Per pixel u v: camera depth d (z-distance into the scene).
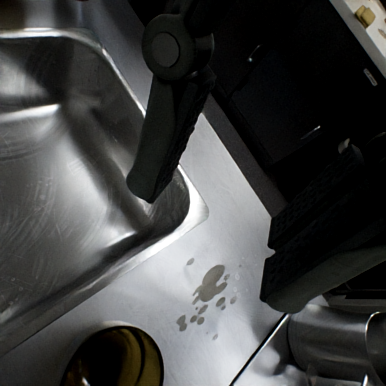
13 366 0.234
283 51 1.330
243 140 1.826
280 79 1.403
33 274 0.385
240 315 0.352
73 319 0.265
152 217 0.477
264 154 1.768
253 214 0.427
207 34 0.071
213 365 0.312
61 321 0.260
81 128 0.497
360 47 1.097
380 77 1.091
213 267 0.359
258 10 1.334
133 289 0.302
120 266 0.303
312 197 0.094
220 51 1.602
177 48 0.062
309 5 1.166
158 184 0.090
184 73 0.066
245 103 1.633
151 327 0.296
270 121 1.558
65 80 0.448
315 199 0.090
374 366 0.335
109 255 0.432
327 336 0.326
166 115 0.073
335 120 1.289
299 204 0.101
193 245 0.357
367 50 1.077
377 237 0.062
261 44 1.395
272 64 1.400
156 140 0.079
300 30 1.233
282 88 1.417
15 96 0.423
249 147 1.829
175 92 0.071
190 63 0.064
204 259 0.357
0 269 0.371
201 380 0.300
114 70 0.400
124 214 0.479
